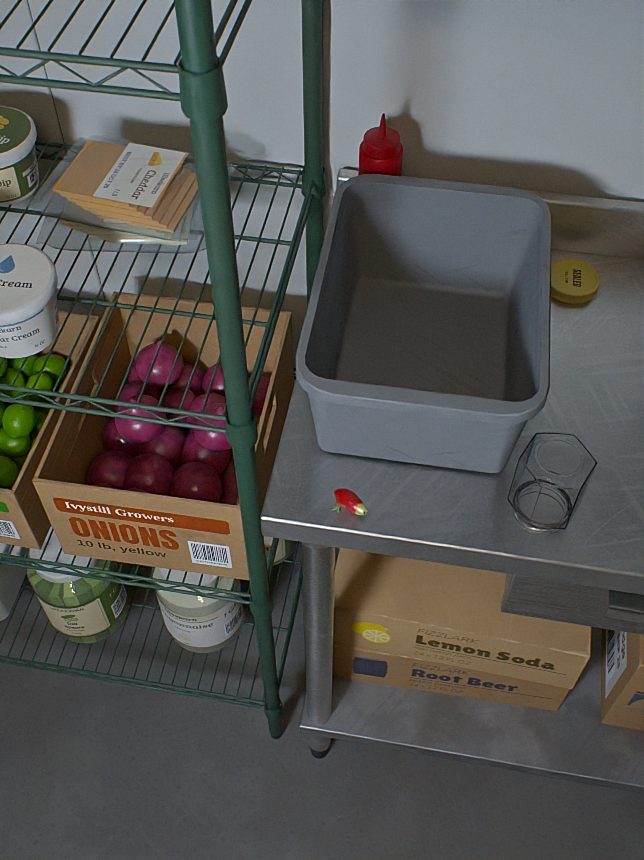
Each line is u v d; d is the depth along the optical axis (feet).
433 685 5.182
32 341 3.335
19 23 3.867
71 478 4.345
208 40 2.095
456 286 3.968
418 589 4.733
